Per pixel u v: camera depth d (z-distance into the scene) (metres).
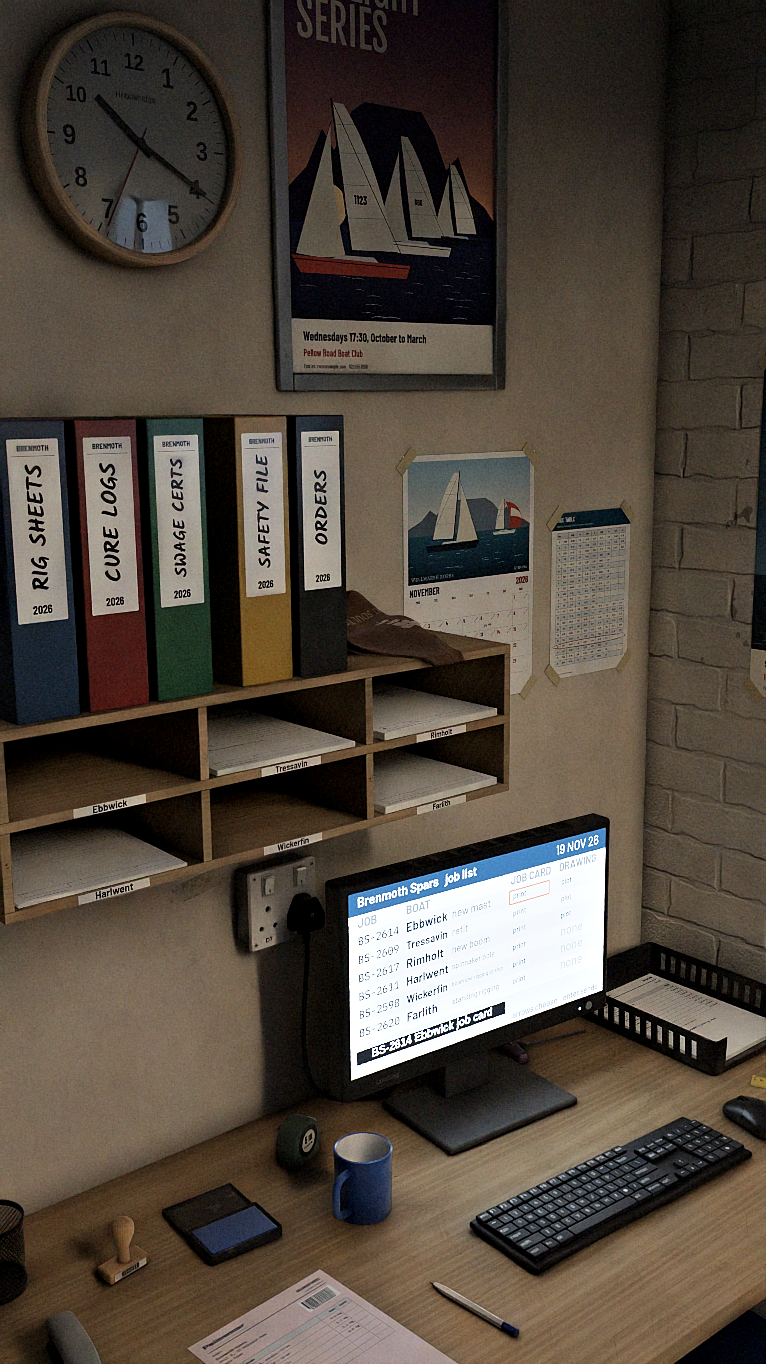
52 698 1.464
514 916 2.134
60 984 1.880
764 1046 2.337
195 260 1.847
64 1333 1.576
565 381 2.343
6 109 1.652
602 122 2.306
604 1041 2.383
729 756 2.488
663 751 2.605
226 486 1.590
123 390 1.806
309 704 1.829
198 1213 1.889
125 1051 1.966
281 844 1.680
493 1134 2.073
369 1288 1.732
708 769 2.529
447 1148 2.034
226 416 1.593
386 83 2.002
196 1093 2.060
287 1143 1.990
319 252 1.970
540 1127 2.106
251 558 1.603
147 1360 1.610
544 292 2.278
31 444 1.406
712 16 2.308
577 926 2.223
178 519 1.531
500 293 2.198
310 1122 2.012
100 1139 1.961
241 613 1.606
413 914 2.010
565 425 2.359
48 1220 1.884
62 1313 1.628
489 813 2.382
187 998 2.022
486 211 2.163
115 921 1.922
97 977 1.916
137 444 1.506
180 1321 1.676
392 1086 2.220
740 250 2.326
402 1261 1.785
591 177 2.309
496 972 2.130
